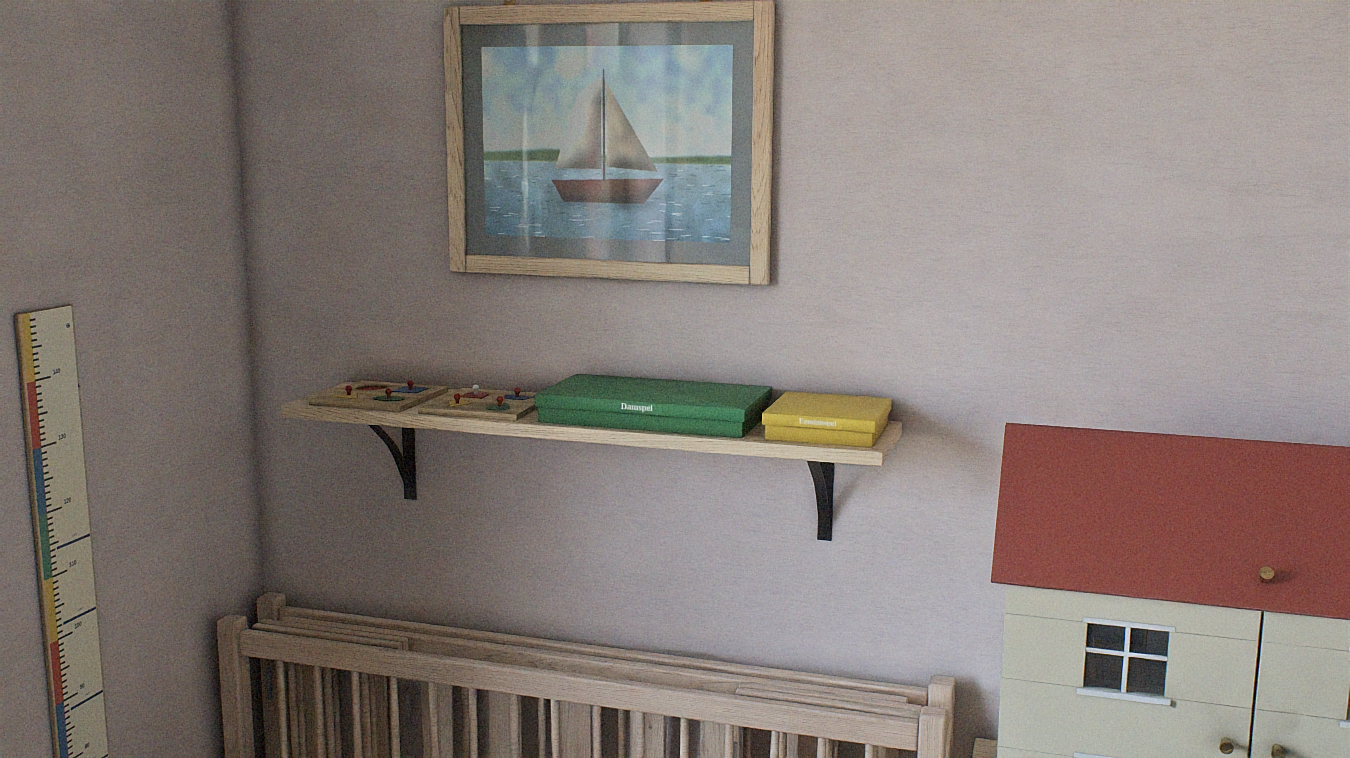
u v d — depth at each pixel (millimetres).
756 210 2095
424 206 2287
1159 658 1688
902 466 2124
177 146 2212
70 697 2040
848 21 2023
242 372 2423
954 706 2171
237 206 2378
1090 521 1738
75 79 1981
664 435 2008
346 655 2292
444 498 2380
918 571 2148
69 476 2009
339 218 2339
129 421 2141
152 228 2165
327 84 2299
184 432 2276
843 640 2207
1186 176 1923
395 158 2287
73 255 2000
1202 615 1664
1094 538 1725
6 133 1862
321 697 2336
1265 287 1919
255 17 2316
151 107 2145
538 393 2078
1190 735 1695
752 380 2171
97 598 2096
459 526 2381
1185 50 1893
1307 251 1894
